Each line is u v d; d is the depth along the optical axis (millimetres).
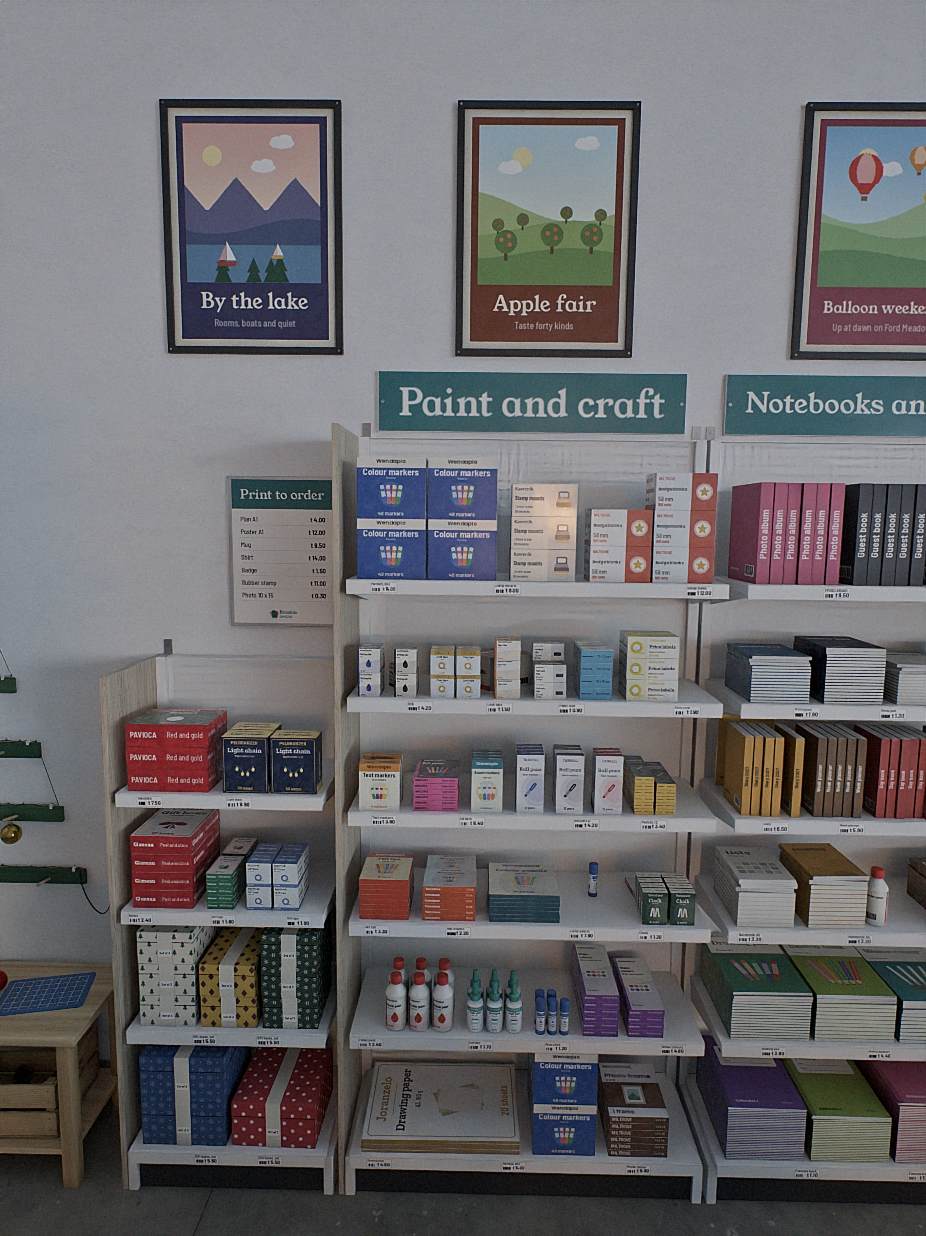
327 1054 2312
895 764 1989
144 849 2041
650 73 2123
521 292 2190
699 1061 2361
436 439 2209
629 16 2106
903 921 2079
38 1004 2222
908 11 2094
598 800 2005
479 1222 2066
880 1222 2081
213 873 2046
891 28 2100
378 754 2081
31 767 2395
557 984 2320
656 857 2352
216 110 2143
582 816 1995
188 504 2287
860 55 2109
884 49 2106
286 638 2332
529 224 2167
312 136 2147
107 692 1993
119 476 2280
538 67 2125
